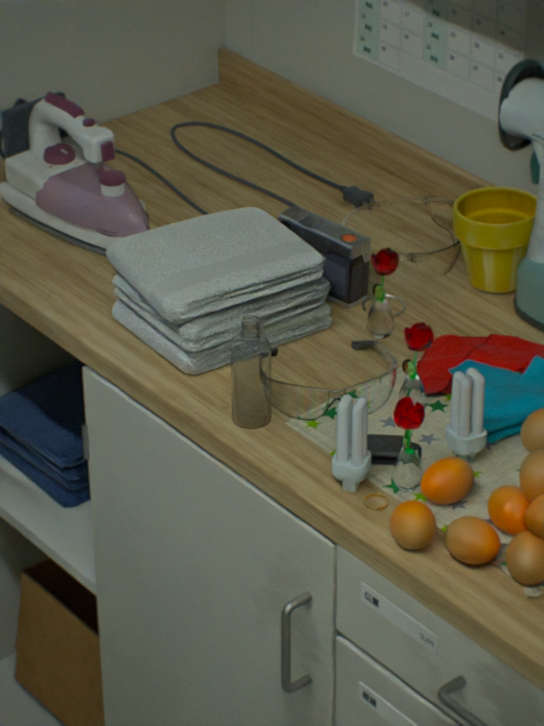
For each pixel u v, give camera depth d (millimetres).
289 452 2224
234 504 2271
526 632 1978
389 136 2725
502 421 2241
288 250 2369
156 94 2934
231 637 2376
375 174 2745
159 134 2845
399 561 2068
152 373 2353
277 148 2808
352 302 2462
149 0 2857
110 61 2857
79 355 2427
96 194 2556
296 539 2197
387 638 2128
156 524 2423
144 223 2532
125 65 2877
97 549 2561
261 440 2243
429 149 2707
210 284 2312
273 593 2271
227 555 2320
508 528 2081
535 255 2414
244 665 2375
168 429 2327
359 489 2168
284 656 2226
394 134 2728
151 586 2484
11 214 2661
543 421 2191
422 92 2679
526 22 2488
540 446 2191
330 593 2181
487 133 2610
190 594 2417
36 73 2786
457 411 2175
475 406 2164
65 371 2951
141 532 2458
